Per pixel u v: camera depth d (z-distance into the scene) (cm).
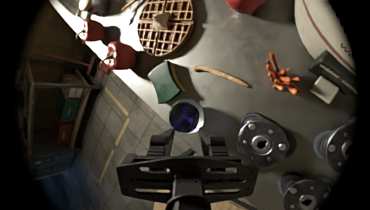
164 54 36.3
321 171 22.5
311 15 14.7
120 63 38.0
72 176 256.5
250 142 26.5
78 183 244.8
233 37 29.8
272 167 26.7
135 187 15.7
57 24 155.5
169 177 15.3
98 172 206.7
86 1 44.6
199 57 33.6
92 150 212.1
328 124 22.2
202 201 11.8
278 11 25.5
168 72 34.5
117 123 180.0
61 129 195.8
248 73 28.6
